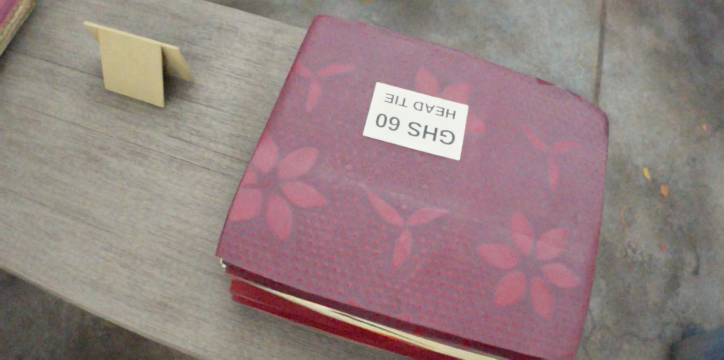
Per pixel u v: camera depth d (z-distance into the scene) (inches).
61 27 19.81
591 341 35.15
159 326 16.24
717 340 30.09
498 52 42.97
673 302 36.76
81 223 17.12
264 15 41.96
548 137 15.02
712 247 38.77
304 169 13.91
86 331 31.96
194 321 16.43
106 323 32.27
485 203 14.02
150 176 17.99
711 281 37.69
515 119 15.06
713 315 36.67
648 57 44.98
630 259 37.66
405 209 13.73
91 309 16.22
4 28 18.56
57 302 32.35
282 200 13.56
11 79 18.76
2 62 18.99
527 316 13.14
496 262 13.52
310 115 14.49
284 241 13.20
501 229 13.86
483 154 14.53
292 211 13.48
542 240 13.92
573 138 15.12
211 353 16.14
